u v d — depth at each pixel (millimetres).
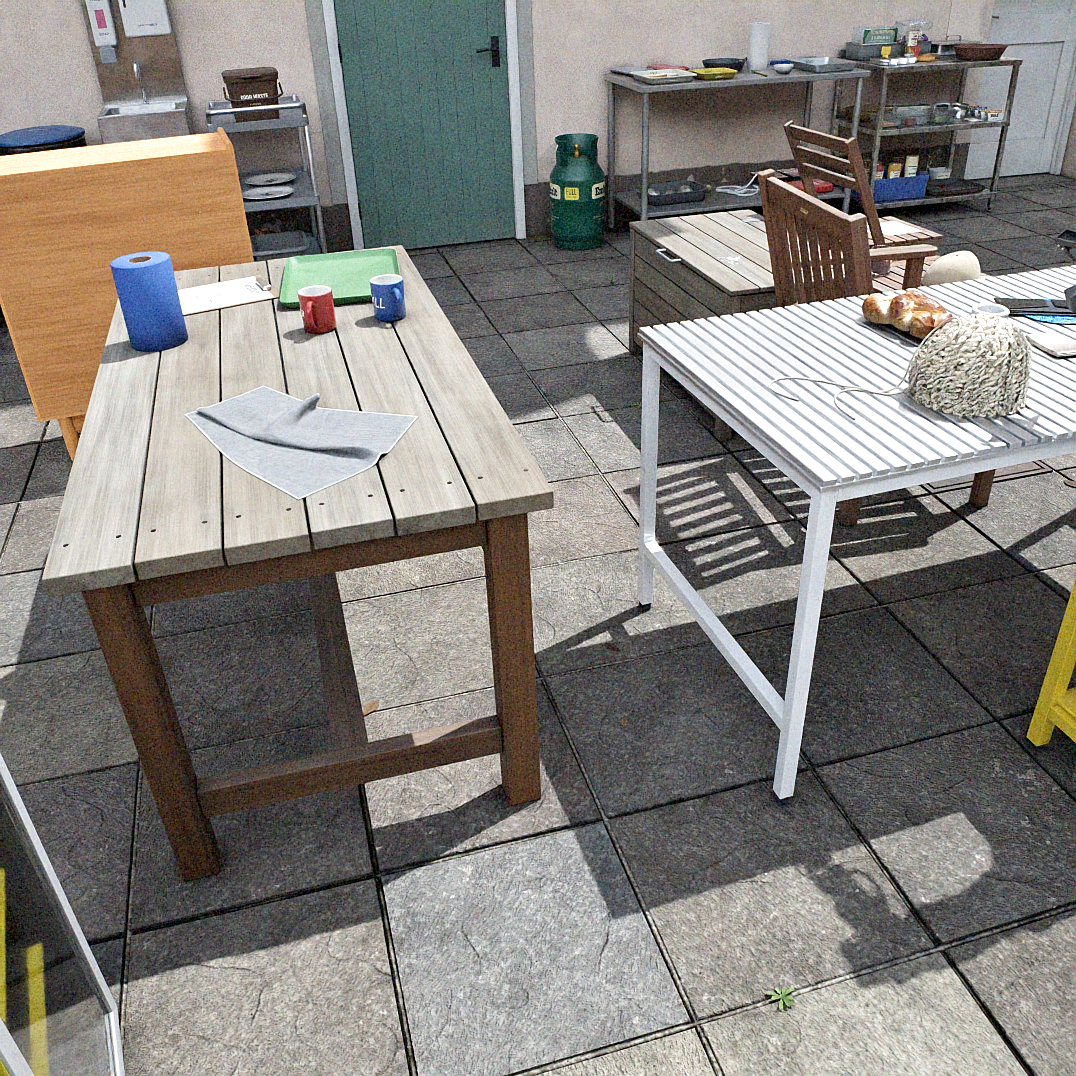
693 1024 1629
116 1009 1656
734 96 5675
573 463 3335
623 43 5358
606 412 3672
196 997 1697
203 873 1909
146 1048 1619
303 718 2300
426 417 1879
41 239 3018
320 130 5167
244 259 3263
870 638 2478
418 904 1850
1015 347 1737
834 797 2043
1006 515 2954
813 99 5811
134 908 1859
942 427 1753
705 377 1975
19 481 3374
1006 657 2394
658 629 2541
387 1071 1576
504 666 1850
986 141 6563
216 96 4949
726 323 2233
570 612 2618
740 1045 1592
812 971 1700
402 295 2331
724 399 1888
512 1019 1646
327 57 4992
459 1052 1599
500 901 1850
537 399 3792
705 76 5013
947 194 5841
